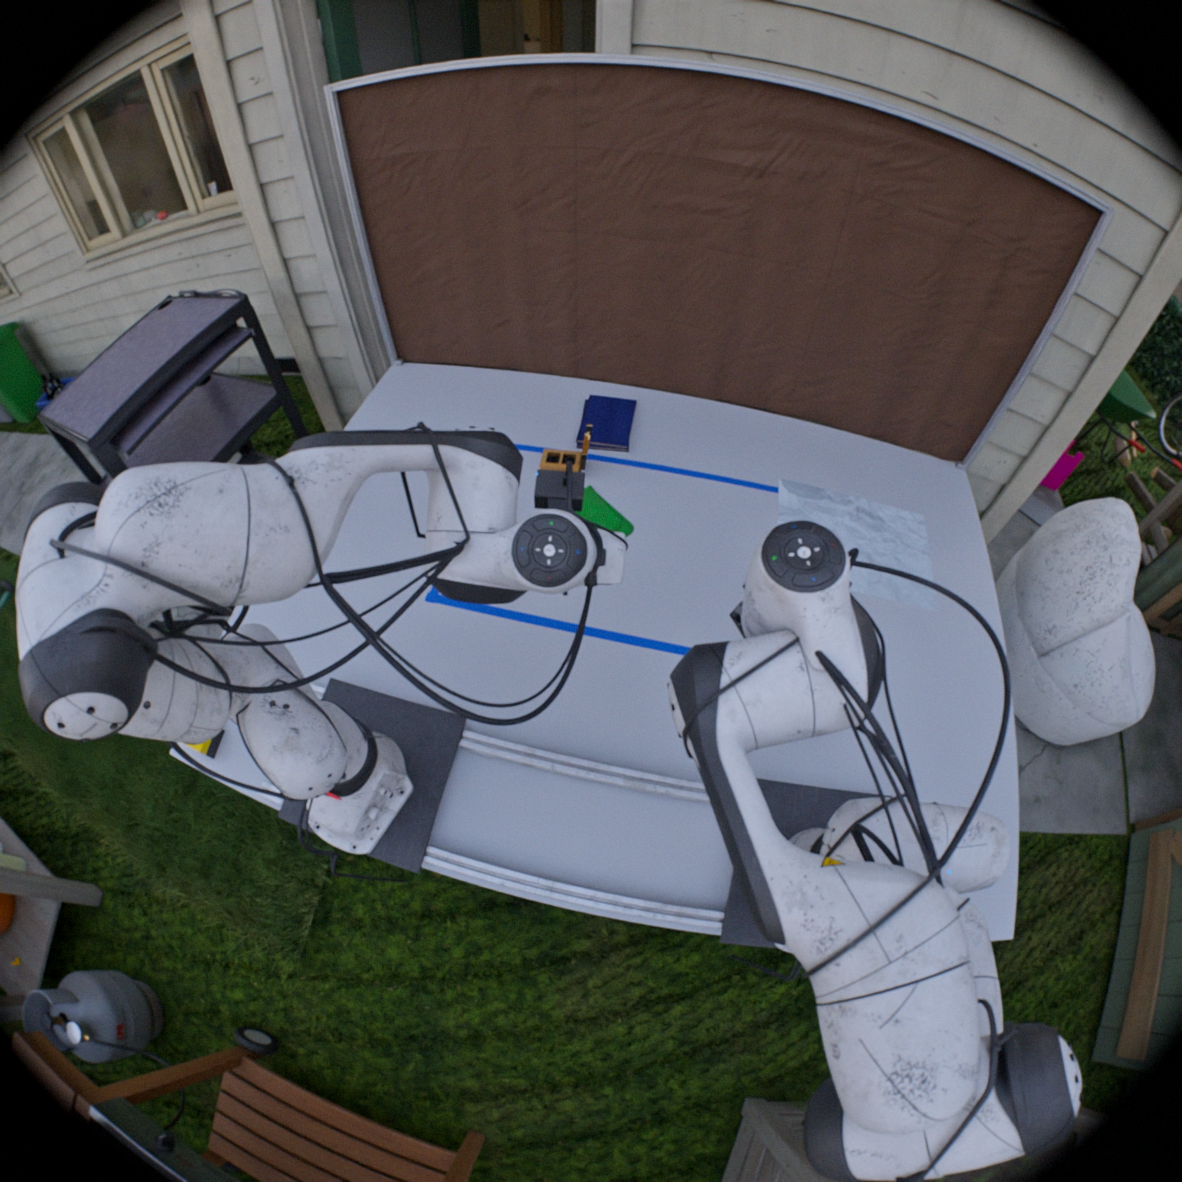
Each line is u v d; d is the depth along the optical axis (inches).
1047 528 59.49
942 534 47.67
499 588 20.93
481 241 45.32
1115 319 33.97
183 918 49.40
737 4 24.51
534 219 42.56
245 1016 43.78
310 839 57.28
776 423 54.99
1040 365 43.04
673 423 54.36
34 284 82.08
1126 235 26.38
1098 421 87.15
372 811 30.71
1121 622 45.21
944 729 37.19
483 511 20.50
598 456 51.59
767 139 31.30
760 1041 45.39
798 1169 25.01
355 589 43.58
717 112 30.43
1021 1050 7.25
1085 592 49.16
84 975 33.71
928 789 34.71
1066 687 53.60
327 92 30.31
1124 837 52.86
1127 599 44.51
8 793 53.18
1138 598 64.68
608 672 40.09
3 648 65.98
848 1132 8.64
